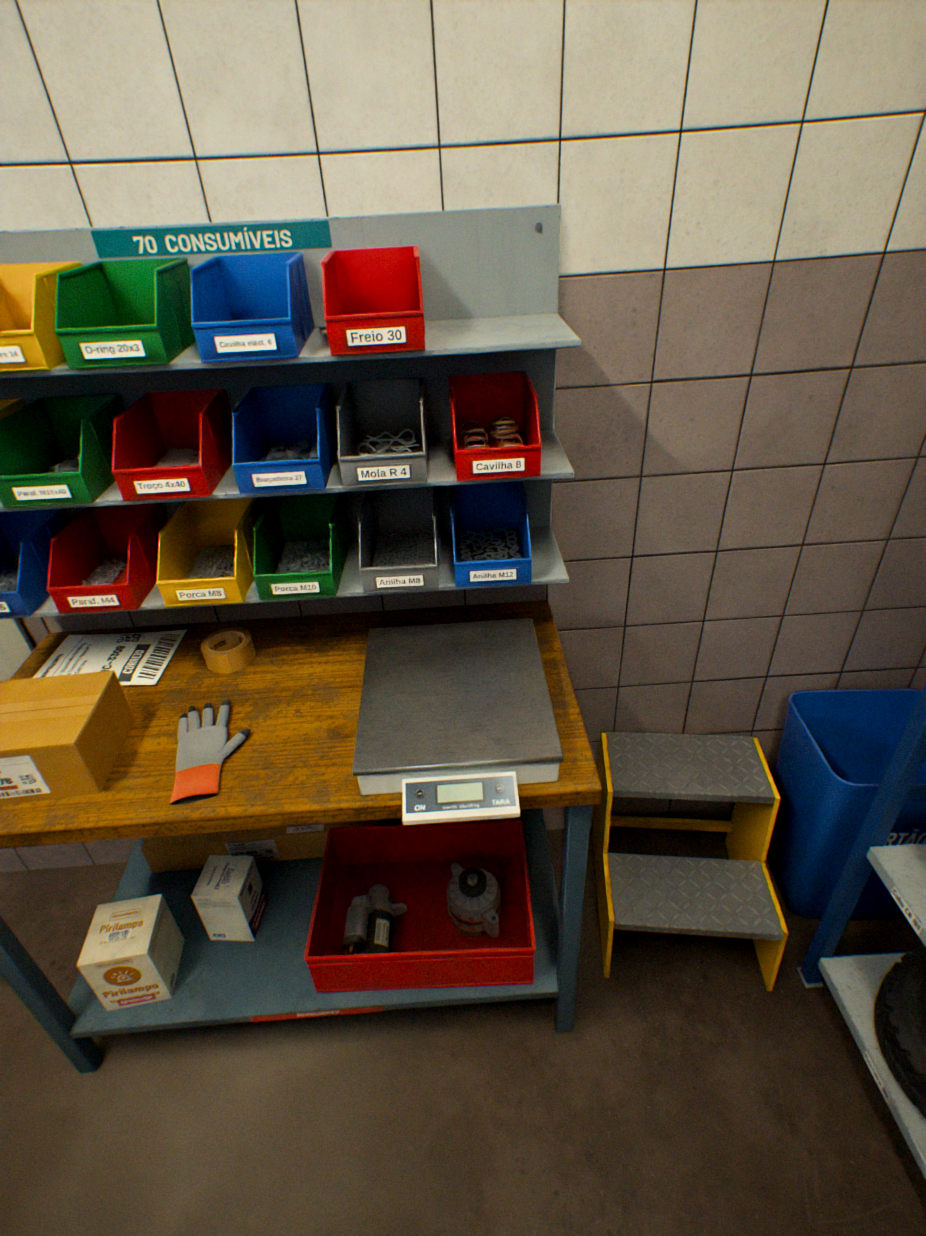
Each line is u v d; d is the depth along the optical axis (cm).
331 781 115.8
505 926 165.2
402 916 168.7
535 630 150.3
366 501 135.6
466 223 115.7
